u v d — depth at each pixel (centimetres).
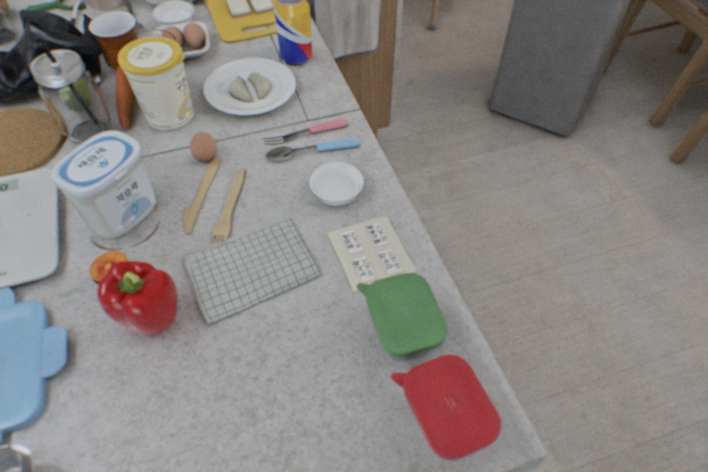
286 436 64.5
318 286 77.3
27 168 90.5
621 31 234.2
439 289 77.0
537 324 170.8
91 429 65.1
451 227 194.8
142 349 71.4
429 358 70.6
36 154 92.4
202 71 108.4
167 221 84.7
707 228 194.4
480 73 250.5
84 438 64.4
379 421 65.6
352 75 185.0
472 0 289.4
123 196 78.6
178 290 77.0
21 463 58.0
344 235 82.5
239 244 81.2
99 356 70.8
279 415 66.0
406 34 270.1
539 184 207.6
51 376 69.2
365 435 64.5
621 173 211.1
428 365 64.2
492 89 243.2
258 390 67.9
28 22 98.2
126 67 87.7
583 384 158.8
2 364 68.9
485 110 234.4
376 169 91.6
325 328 73.2
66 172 75.5
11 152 92.7
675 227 194.7
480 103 237.3
